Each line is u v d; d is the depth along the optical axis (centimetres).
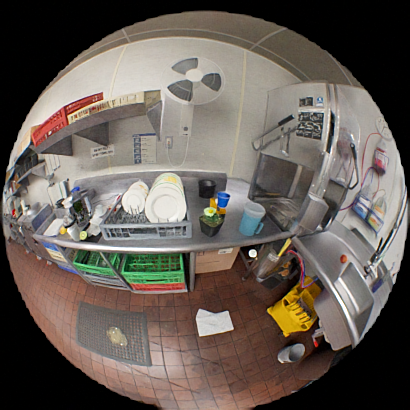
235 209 94.6
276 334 65.2
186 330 74.6
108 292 86.9
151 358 42.4
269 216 92.2
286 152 63.4
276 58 36.2
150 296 98.5
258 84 67.6
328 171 38.2
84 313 51.7
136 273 74.7
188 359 48.7
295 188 118.6
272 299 102.5
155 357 44.5
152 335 63.8
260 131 98.6
